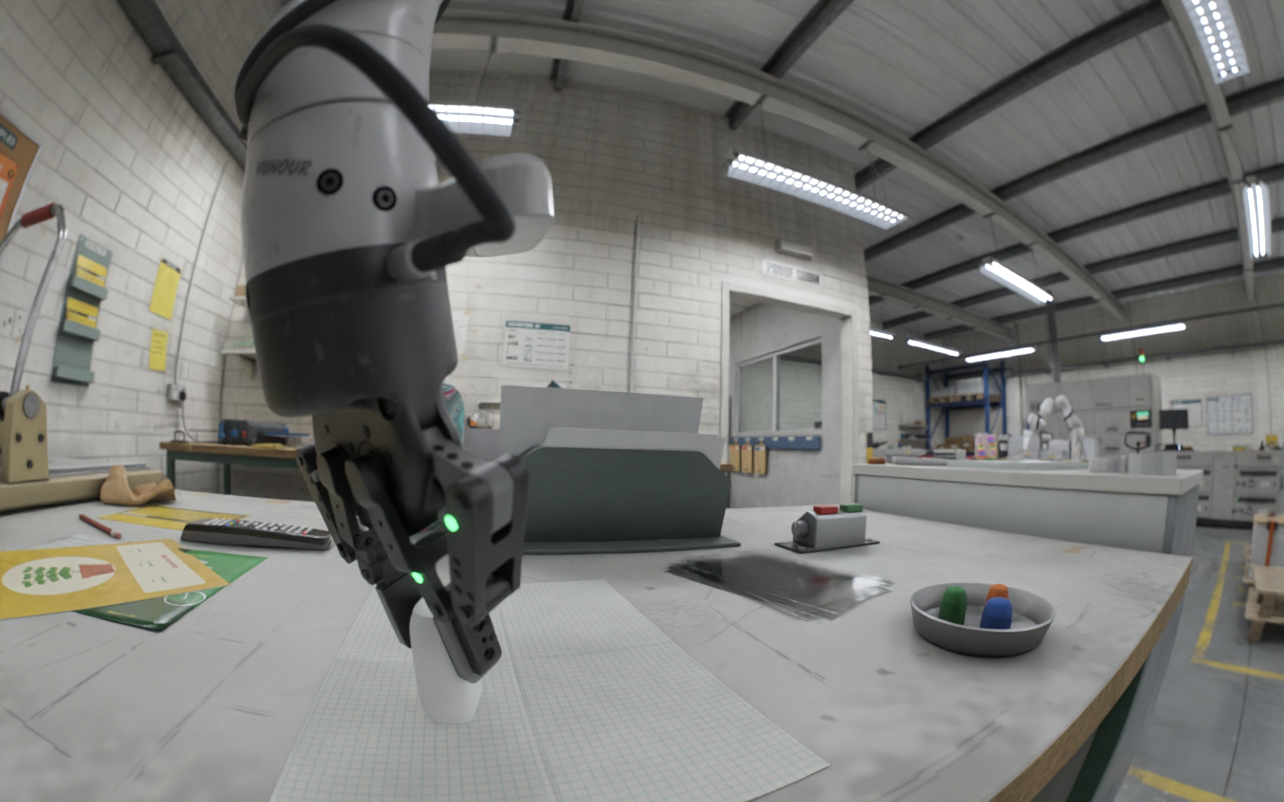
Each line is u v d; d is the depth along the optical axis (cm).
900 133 311.8
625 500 55.4
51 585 11.8
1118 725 29.1
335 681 17.3
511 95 272.3
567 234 285.9
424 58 11.2
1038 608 23.8
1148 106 152.9
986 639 20.8
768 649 26.3
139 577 20.1
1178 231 274.4
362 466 12.9
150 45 61.2
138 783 5.3
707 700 20.2
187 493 57.0
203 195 152.2
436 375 13.5
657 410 66.6
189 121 116.4
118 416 113.9
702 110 321.7
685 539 59.1
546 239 281.5
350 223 10.2
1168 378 442.3
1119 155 212.4
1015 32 160.3
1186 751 47.4
